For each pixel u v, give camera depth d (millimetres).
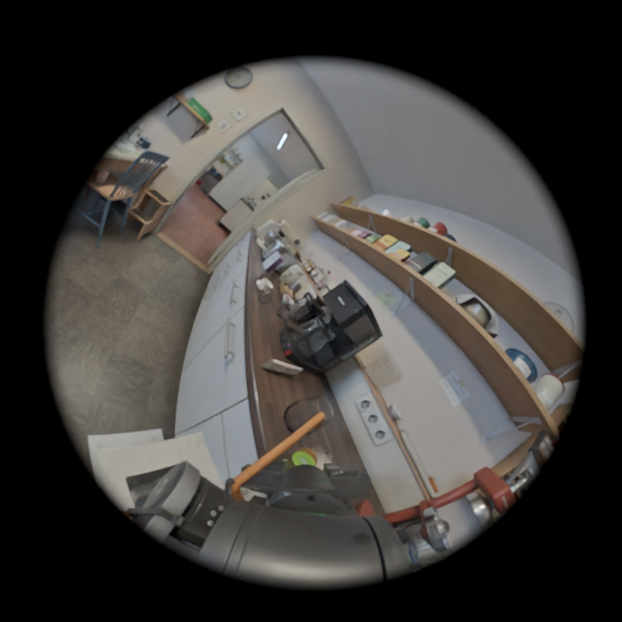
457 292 675
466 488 168
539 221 272
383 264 892
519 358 278
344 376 705
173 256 1347
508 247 527
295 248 1374
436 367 602
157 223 1105
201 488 65
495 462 253
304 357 581
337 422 542
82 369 290
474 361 483
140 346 684
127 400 459
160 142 534
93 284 459
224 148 889
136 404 495
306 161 2344
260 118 747
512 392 279
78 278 352
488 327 389
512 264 493
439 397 536
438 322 665
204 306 1080
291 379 489
